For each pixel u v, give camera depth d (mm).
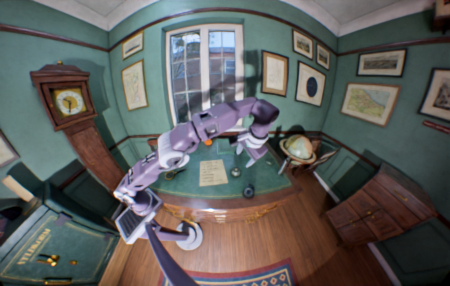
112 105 691
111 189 497
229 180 528
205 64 774
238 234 643
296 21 330
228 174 575
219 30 578
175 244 478
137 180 146
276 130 1090
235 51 714
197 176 556
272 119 166
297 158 673
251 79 791
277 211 824
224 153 786
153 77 709
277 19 371
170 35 555
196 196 418
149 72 669
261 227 679
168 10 300
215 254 437
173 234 351
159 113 932
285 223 639
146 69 643
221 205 375
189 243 484
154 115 938
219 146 887
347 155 545
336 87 623
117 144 817
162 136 168
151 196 279
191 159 716
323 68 579
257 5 307
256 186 468
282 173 527
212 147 886
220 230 700
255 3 293
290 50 564
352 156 461
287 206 846
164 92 834
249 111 205
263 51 612
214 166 646
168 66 754
